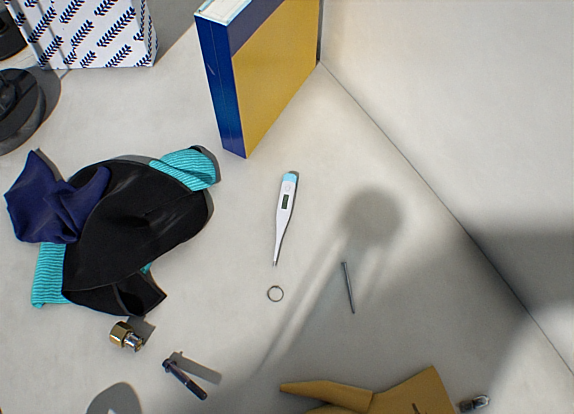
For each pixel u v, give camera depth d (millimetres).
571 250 410
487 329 516
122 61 697
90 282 520
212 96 534
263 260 559
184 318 525
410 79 526
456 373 492
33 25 623
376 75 589
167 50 728
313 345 511
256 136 619
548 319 492
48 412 467
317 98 677
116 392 482
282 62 579
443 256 560
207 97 679
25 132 635
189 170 599
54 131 654
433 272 551
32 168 617
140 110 669
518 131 408
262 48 507
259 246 568
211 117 661
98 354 503
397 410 458
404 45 502
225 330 519
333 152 632
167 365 483
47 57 686
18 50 736
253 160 626
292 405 480
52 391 479
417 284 544
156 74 703
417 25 463
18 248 564
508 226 490
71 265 537
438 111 509
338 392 466
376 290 541
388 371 496
